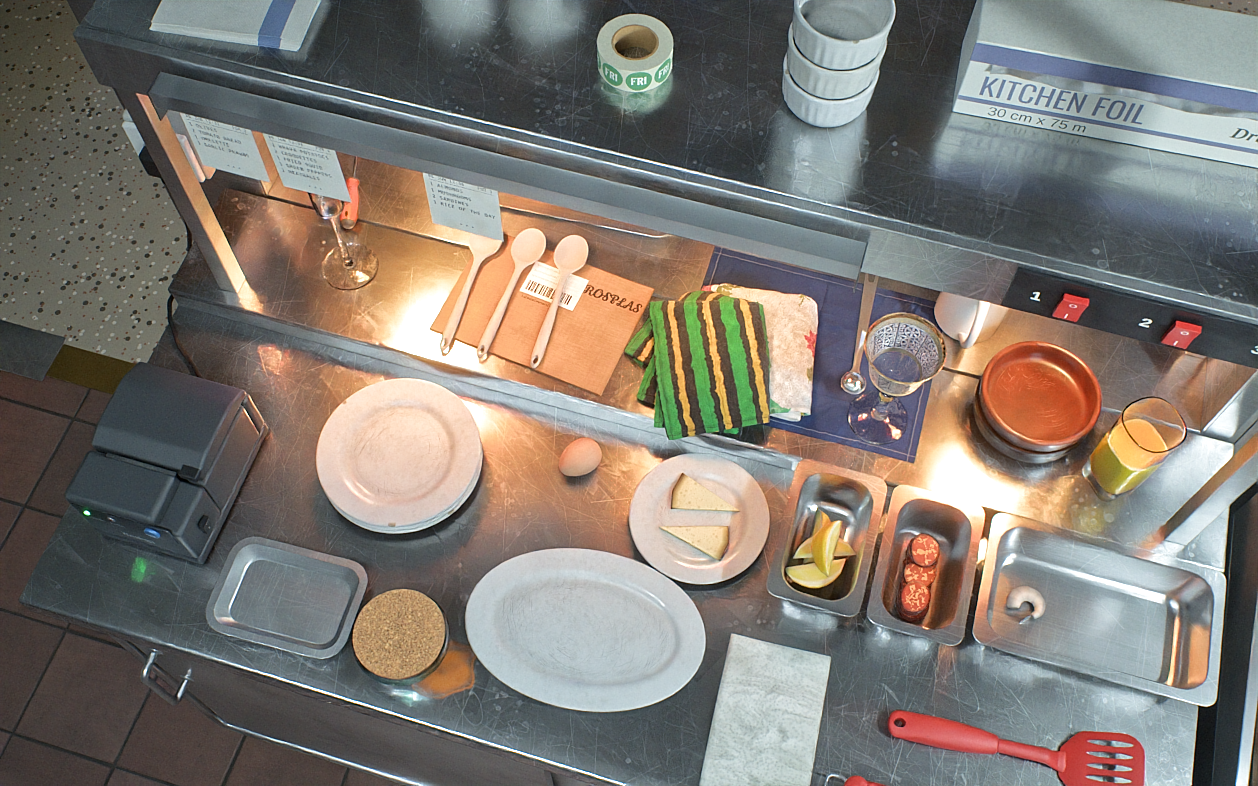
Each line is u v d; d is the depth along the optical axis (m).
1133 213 1.095
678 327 1.531
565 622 1.442
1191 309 1.057
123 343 2.687
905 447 1.506
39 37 3.089
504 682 1.402
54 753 2.288
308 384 1.595
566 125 1.139
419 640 1.373
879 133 1.135
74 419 2.606
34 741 2.301
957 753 1.383
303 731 1.956
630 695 1.396
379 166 1.700
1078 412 1.486
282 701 1.771
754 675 1.418
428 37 1.188
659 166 1.118
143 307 2.729
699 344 1.510
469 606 1.442
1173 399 1.538
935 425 1.521
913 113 1.146
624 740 1.389
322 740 1.980
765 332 1.510
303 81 1.162
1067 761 1.373
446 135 1.154
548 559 1.469
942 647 1.439
